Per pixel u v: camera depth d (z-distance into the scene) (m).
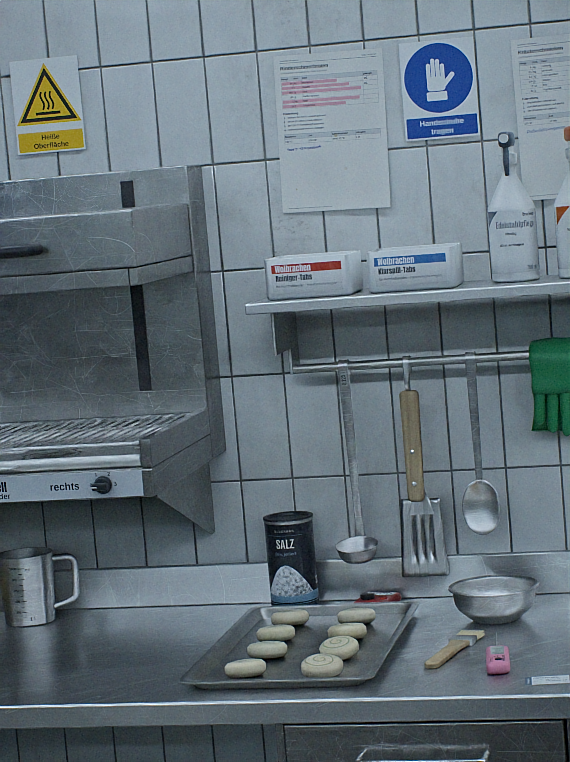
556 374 3.455
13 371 3.674
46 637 3.570
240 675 3.125
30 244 3.212
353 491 3.613
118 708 3.065
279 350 3.486
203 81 3.636
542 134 3.506
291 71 3.595
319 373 3.655
